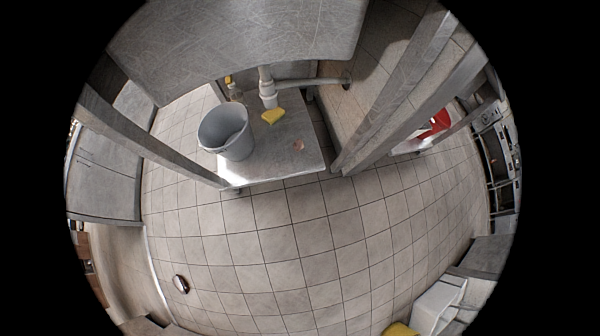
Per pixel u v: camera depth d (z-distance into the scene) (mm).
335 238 709
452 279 392
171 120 955
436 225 680
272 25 110
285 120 659
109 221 328
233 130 621
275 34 127
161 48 70
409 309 505
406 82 153
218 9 61
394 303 552
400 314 506
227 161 612
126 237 657
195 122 921
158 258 646
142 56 57
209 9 56
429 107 183
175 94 163
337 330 530
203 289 615
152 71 93
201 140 441
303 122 654
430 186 761
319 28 122
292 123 653
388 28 143
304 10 90
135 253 626
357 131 390
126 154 599
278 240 713
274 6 80
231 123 577
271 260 684
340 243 701
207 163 827
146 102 781
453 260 559
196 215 744
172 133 911
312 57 179
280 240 713
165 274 615
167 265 639
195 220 736
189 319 512
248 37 122
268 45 144
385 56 217
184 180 802
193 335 415
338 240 706
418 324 334
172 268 637
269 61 175
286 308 600
